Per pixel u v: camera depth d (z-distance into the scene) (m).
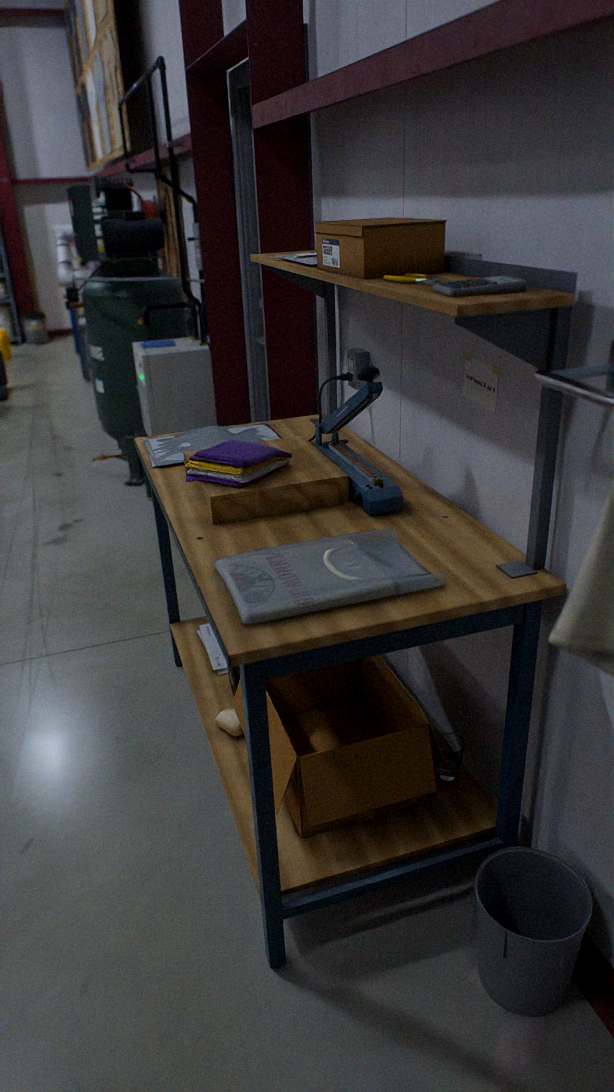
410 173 1.907
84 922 1.900
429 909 1.892
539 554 1.575
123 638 3.114
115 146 5.949
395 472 2.161
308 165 2.546
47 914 1.926
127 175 7.224
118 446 5.368
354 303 2.398
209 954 1.806
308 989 1.717
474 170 1.633
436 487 2.063
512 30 1.122
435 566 1.622
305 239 2.628
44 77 8.927
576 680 1.589
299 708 2.279
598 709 1.533
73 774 2.390
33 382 7.572
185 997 1.712
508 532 1.748
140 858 2.076
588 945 1.712
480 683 2.009
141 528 4.135
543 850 1.708
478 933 1.665
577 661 1.574
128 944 1.839
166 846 2.111
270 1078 1.548
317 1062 1.573
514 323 1.362
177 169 4.808
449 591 1.520
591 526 1.457
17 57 8.773
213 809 2.230
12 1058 1.606
